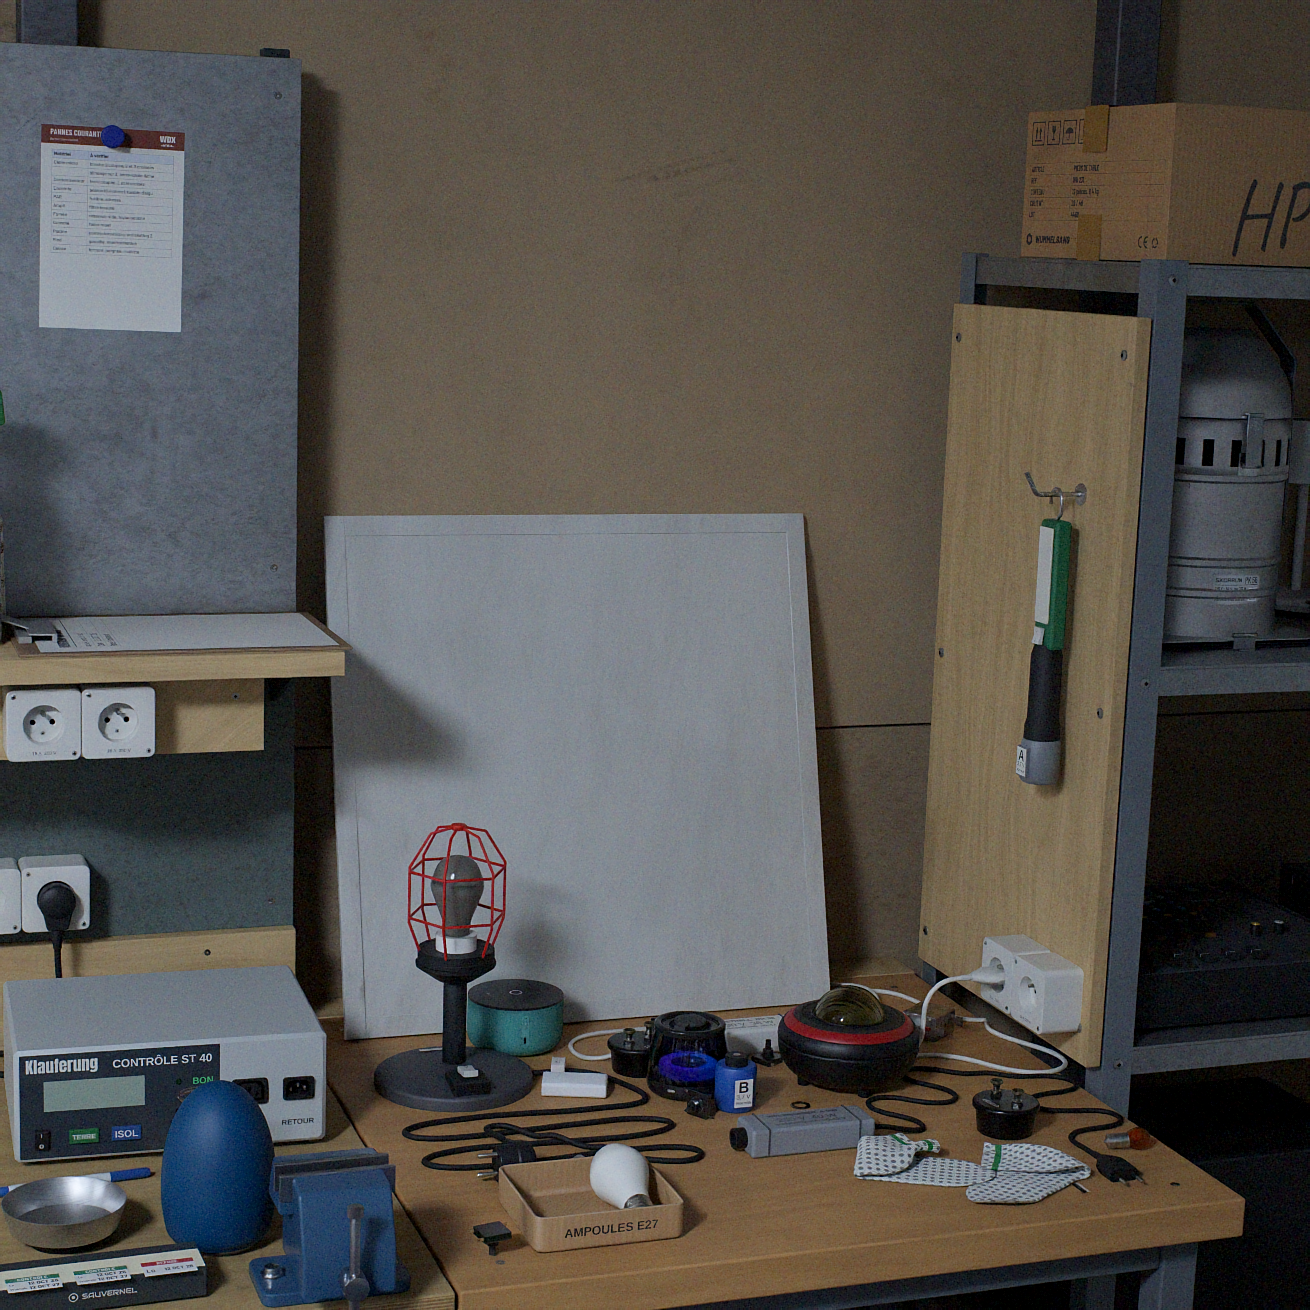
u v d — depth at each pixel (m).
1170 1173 2.376
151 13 2.573
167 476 2.572
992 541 2.763
